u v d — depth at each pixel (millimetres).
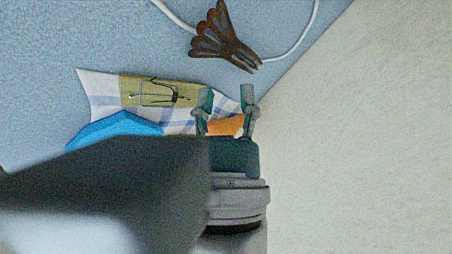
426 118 183
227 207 73
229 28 168
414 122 190
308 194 276
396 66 199
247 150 96
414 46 188
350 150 234
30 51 112
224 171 93
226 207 73
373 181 217
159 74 174
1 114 135
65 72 132
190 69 188
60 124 168
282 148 308
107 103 171
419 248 189
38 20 102
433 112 180
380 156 211
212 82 223
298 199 289
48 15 102
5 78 117
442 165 176
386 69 205
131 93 167
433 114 180
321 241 264
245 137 114
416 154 189
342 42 238
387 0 203
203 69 197
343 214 241
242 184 83
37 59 117
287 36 218
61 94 144
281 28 202
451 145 172
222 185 80
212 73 209
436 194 179
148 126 200
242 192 78
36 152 182
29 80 125
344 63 236
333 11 220
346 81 235
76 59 128
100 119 181
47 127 164
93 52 130
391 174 204
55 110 153
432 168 181
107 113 182
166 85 179
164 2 125
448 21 171
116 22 121
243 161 94
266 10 171
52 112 154
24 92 130
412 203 192
